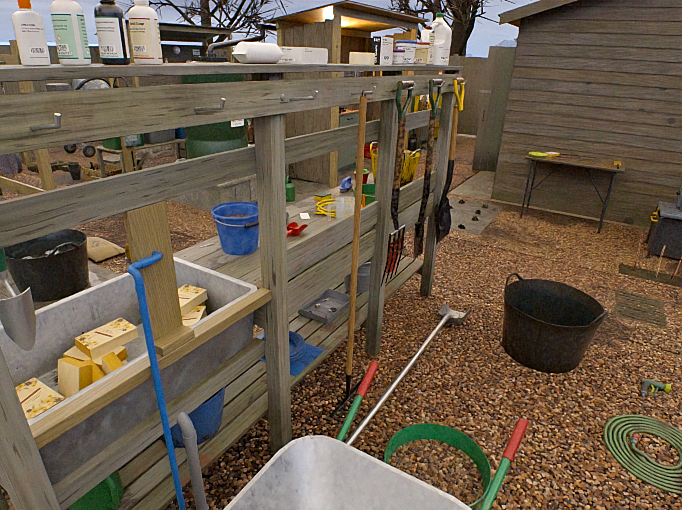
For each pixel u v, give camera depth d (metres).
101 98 0.892
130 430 1.321
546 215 5.331
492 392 2.437
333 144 1.862
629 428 2.190
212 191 5.026
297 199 5.578
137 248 1.161
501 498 1.836
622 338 2.951
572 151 5.115
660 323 3.135
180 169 1.220
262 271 1.638
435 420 2.240
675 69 4.358
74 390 1.332
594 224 5.090
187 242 4.217
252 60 1.345
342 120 6.566
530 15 4.999
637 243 4.583
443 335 2.935
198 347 1.479
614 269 3.972
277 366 1.783
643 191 4.868
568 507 1.803
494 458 2.024
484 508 1.304
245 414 1.887
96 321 1.653
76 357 1.489
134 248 1.153
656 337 2.971
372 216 2.301
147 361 1.244
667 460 2.023
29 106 0.782
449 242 4.437
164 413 1.288
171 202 5.336
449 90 2.654
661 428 2.196
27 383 1.360
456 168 7.456
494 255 4.161
